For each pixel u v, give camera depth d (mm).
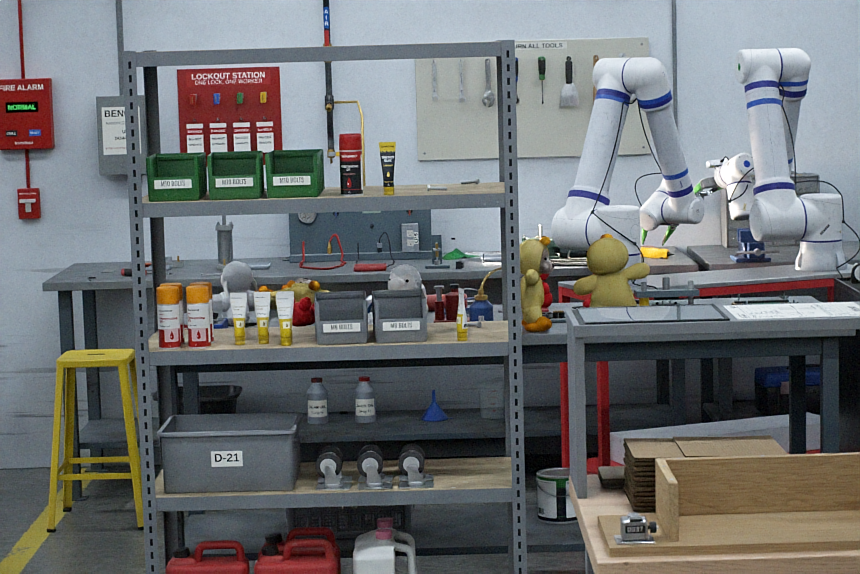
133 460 7801
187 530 6806
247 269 6768
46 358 8983
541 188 8896
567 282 7696
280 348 5879
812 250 7839
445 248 8927
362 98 8851
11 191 8897
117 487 8592
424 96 8834
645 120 8846
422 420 8684
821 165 8885
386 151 5854
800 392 6990
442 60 8816
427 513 6956
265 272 8324
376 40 8822
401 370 8989
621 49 8811
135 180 5820
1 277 8941
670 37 8821
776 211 7781
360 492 5928
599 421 7463
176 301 5904
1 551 7530
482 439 9025
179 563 6003
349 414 8876
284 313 5903
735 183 8224
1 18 8810
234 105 8842
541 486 6768
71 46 8824
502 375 8992
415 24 8814
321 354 5881
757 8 8806
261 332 5951
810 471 3964
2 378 8993
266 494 5931
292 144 8874
